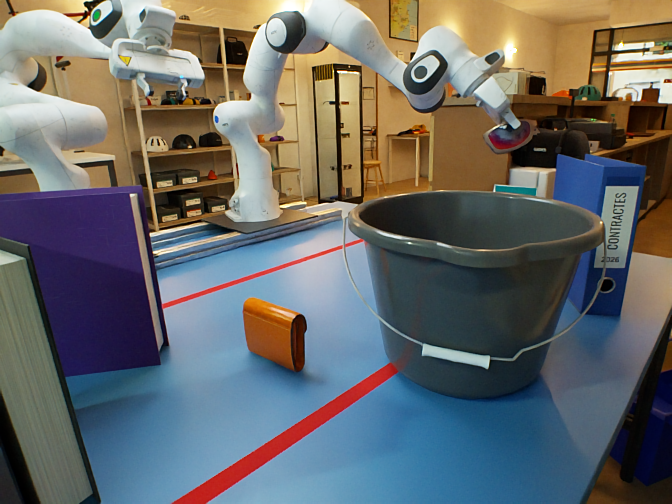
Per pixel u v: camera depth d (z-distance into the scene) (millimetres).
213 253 1226
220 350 717
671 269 1007
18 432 359
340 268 1085
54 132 940
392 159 6853
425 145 7256
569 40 10700
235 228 1323
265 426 536
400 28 6384
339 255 1185
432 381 565
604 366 636
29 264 349
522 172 1926
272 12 4948
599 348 685
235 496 435
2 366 343
